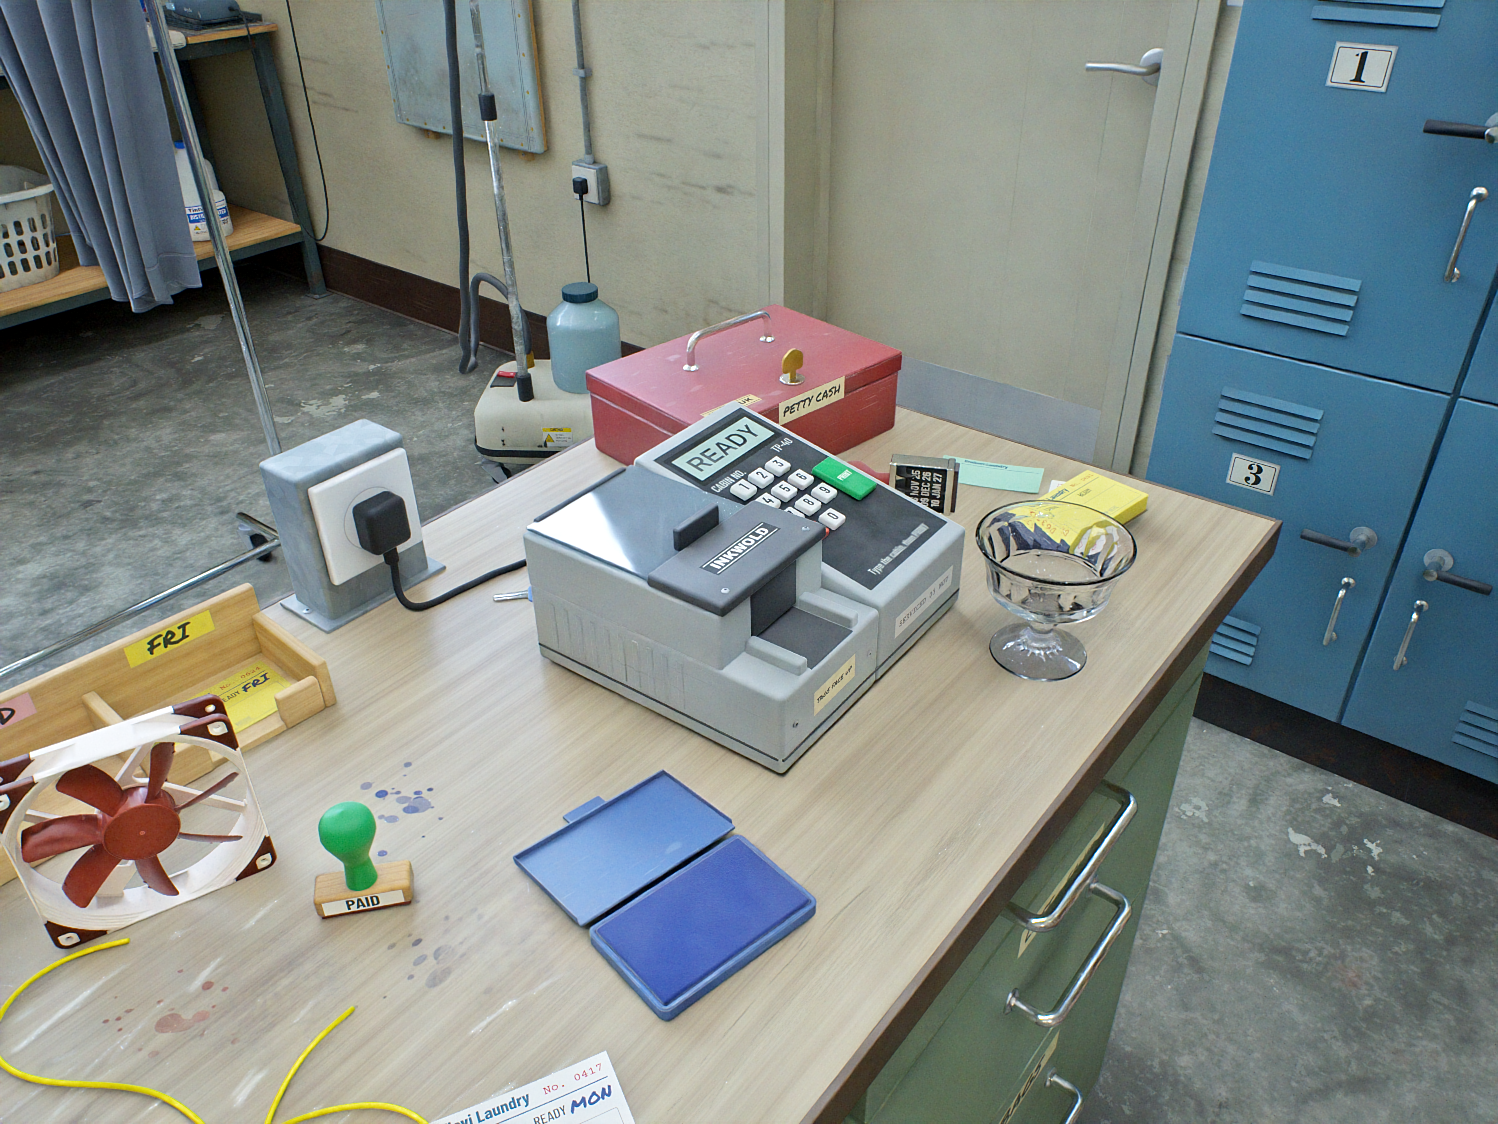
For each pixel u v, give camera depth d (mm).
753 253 2877
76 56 1846
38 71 1908
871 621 797
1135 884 1214
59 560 2704
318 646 893
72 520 2852
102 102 1818
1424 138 1520
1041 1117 1239
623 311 3261
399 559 946
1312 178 1621
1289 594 1916
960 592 941
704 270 3003
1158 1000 1690
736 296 2974
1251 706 2111
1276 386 1778
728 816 719
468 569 978
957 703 827
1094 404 2652
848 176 2788
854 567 829
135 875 706
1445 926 1794
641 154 2960
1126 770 991
